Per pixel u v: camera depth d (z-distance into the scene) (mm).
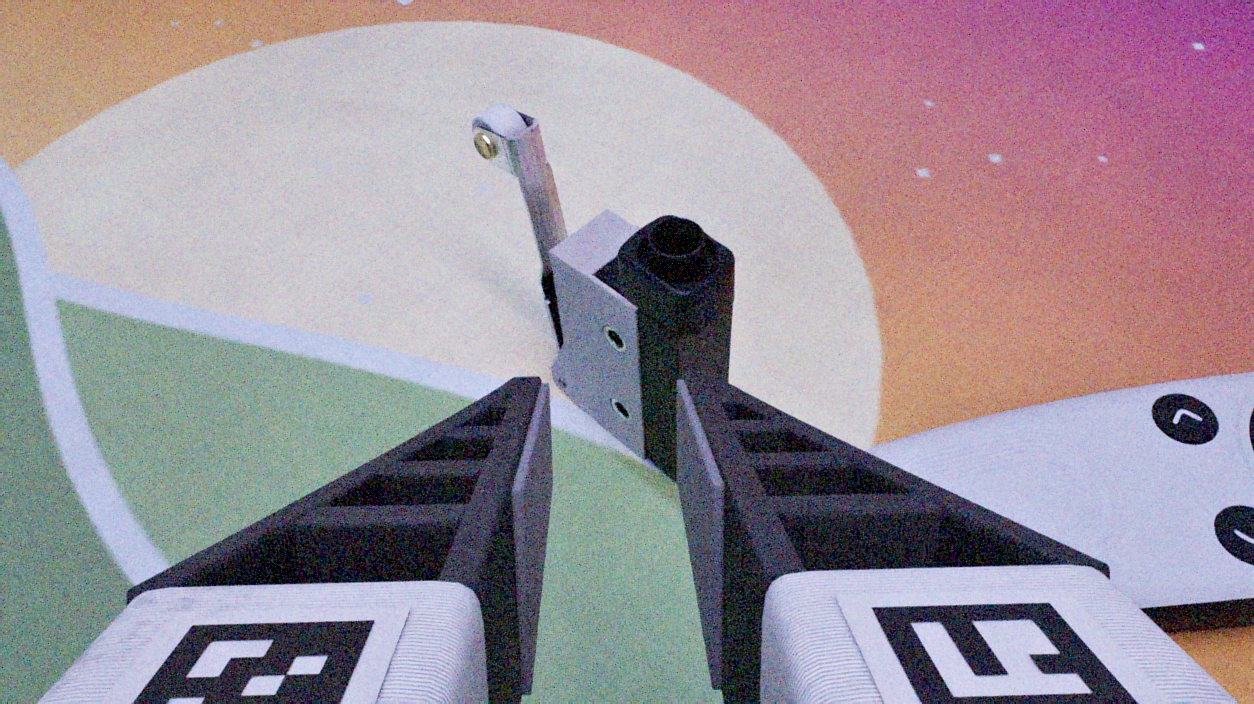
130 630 59
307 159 297
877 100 305
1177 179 278
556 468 226
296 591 63
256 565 72
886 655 55
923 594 61
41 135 308
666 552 212
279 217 281
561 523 218
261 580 73
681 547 213
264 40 336
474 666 61
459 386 242
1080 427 206
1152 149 286
